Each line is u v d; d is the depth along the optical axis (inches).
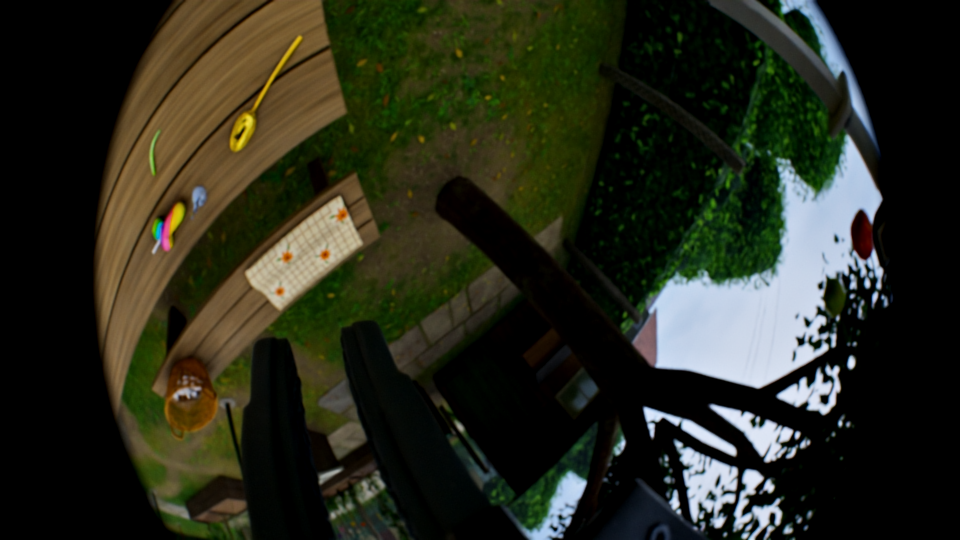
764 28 2.73
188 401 21.19
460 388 136.07
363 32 31.01
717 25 37.33
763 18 2.43
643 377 42.05
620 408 41.30
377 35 33.03
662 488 27.14
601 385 46.31
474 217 63.21
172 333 21.73
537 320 155.35
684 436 35.14
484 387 136.35
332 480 122.81
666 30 51.94
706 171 70.98
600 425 49.37
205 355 23.44
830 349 15.09
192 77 4.85
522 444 120.91
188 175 8.15
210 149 9.01
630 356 44.54
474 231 63.39
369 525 132.65
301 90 12.45
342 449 123.38
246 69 8.28
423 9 34.27
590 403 130.20
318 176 36.82
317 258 34.13
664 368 40.77
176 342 17.63
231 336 27.45
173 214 7.51
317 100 13.81
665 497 25.75
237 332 28.02
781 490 9.54
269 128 12.21
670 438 37.30
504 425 126.12
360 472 138.23
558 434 122.63
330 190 30.09
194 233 10.40
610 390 44.62
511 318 156.28
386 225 62.30
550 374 138.48
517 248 57.66
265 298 30.16
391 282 75.60
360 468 129.97
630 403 40.21
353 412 105.80
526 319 155.72
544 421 126.47
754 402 23.33
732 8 3.46
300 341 61.57
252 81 9.18
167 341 19.92
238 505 57.71
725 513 20.29
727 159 52.32
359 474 140.01
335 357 76.39
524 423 126.38
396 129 48.63
